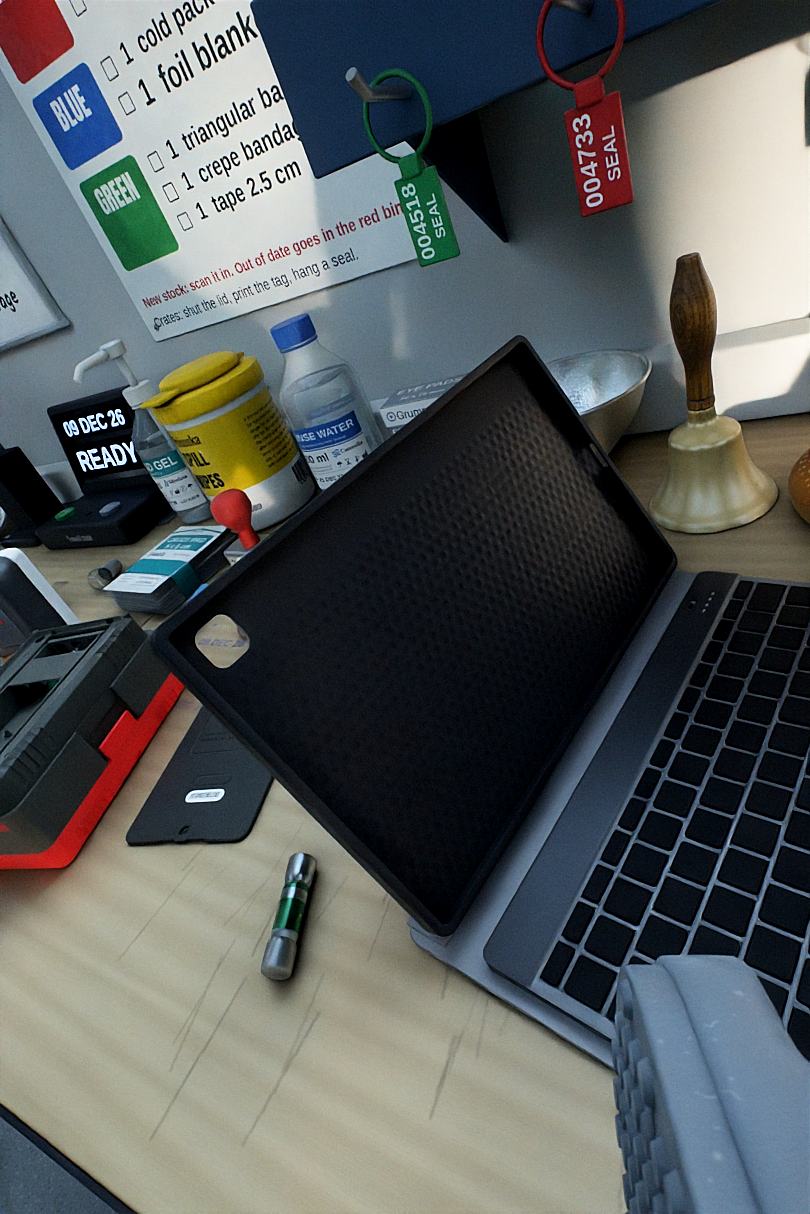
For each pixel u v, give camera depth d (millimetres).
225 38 518
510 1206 192
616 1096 64
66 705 386
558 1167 195
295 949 275
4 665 448
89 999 297
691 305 362
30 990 312
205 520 754
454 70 302
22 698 437
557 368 527
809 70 400
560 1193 190
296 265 622
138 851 362
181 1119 242
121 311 755
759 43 401
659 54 423
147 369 799
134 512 770
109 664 421
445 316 599
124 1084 260
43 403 929
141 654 443
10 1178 1076
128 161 622
